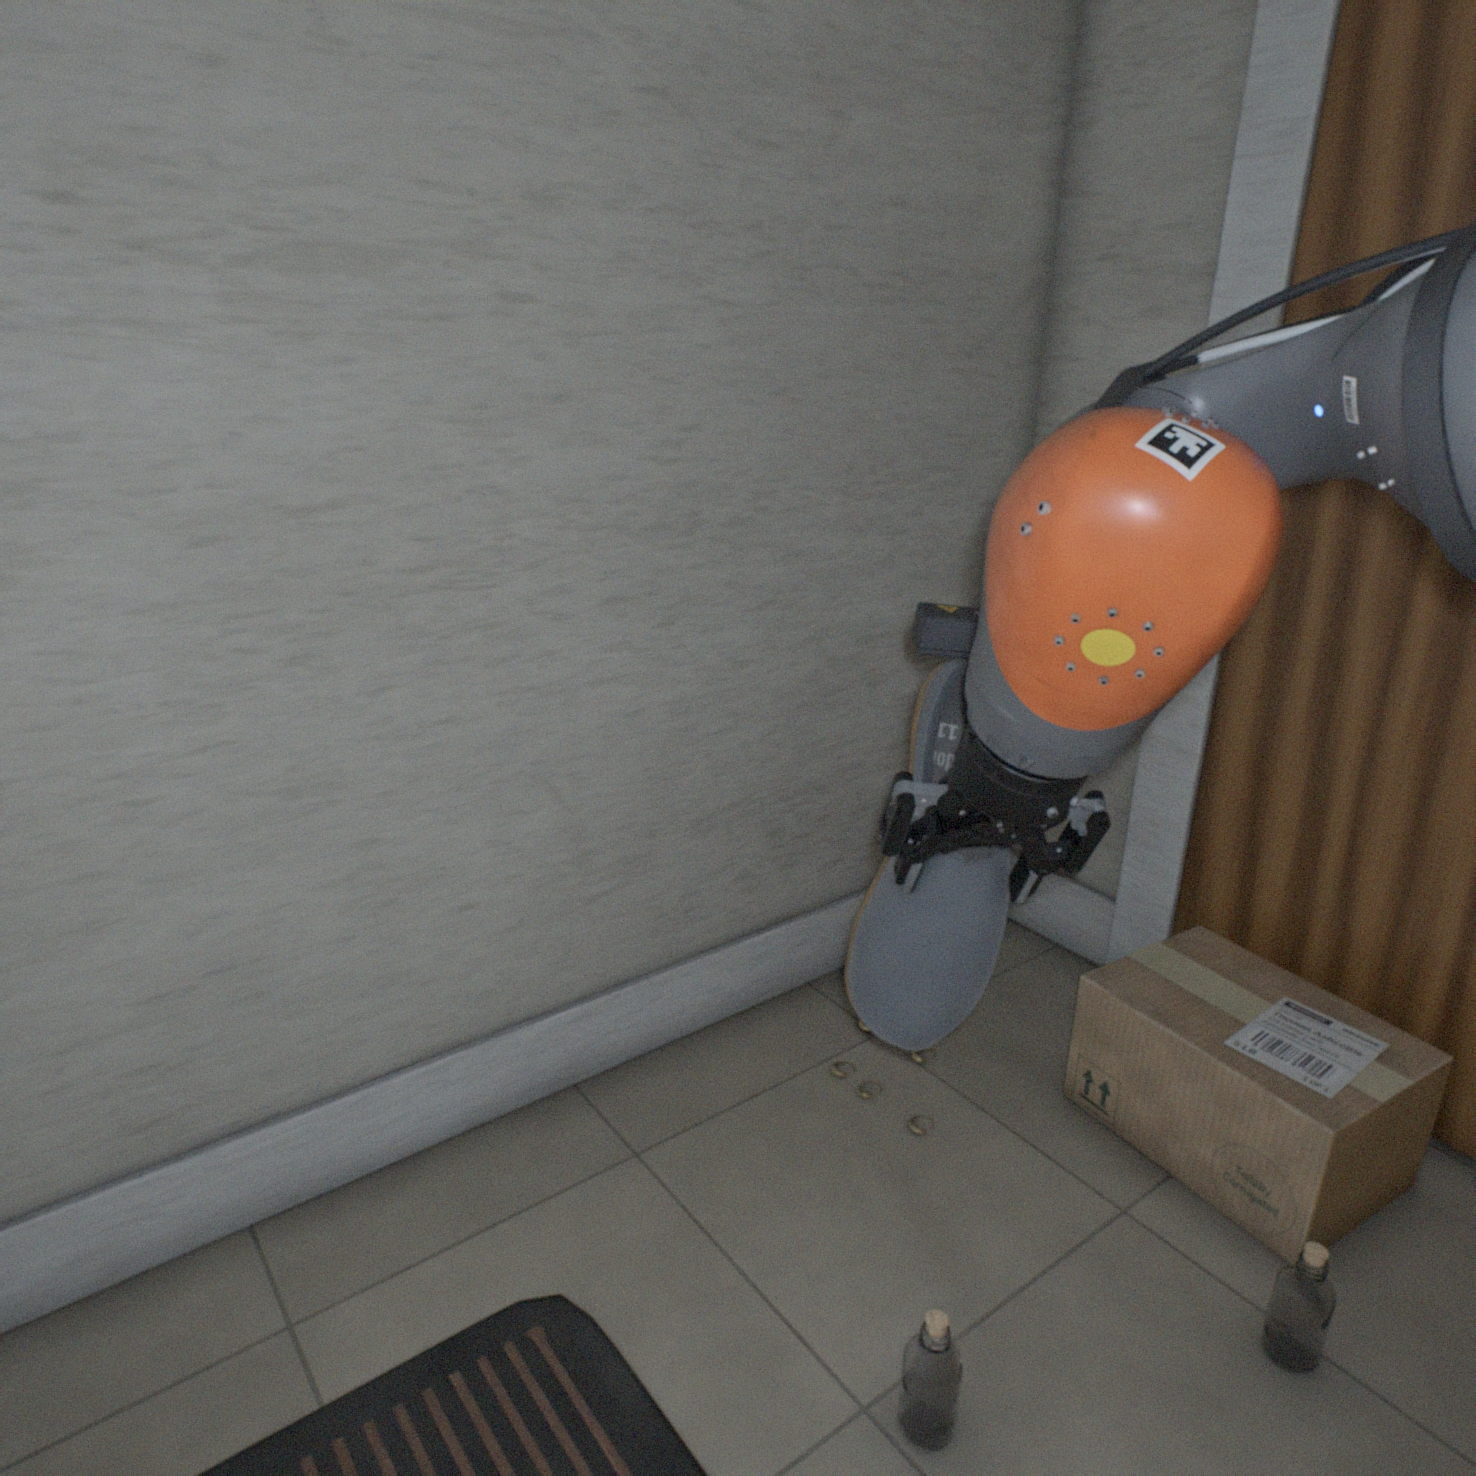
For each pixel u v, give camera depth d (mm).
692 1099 1041
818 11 885
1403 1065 885
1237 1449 720
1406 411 398
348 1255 860
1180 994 977
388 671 829
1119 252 1078
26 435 647
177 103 644
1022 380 1166
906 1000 749
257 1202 883
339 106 696
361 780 842
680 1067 1086
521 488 851
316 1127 896
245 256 689
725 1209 911
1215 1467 708
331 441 754
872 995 757
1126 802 1207
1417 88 838
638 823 1024
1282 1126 846
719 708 1043
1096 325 1116
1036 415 1197
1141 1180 949
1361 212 886
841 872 1227
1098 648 484
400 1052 938
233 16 648
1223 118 971
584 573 908
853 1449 716
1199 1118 915
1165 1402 751
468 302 783
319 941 861
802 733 1122
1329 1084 860
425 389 783
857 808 1210
